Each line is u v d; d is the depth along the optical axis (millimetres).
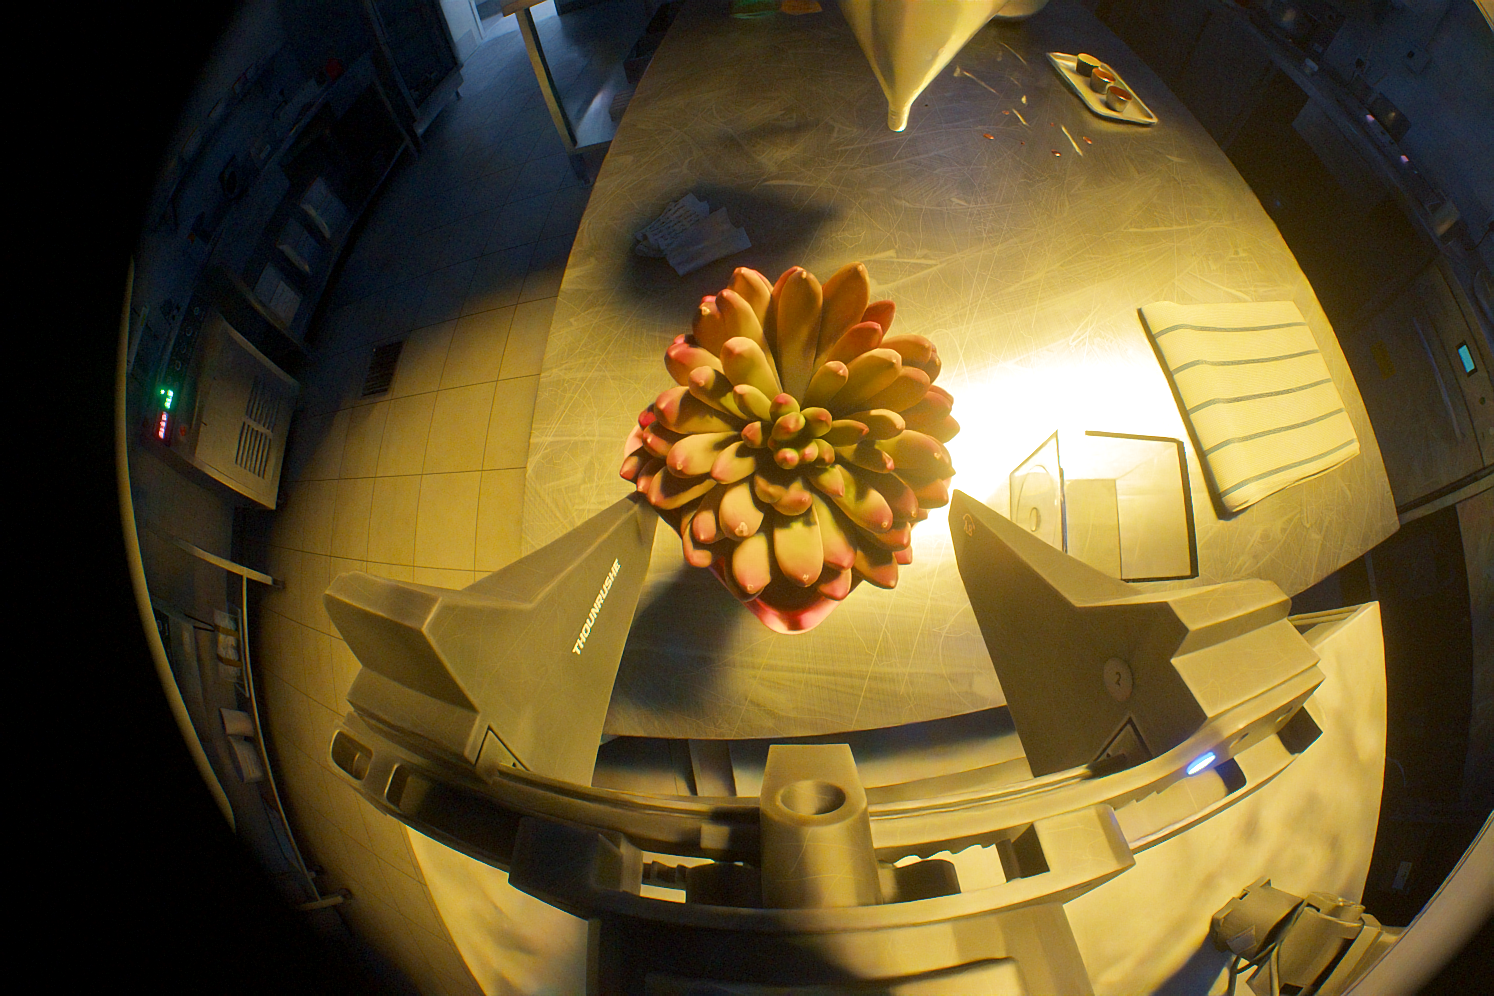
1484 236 705
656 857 171
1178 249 408
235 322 649
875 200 383
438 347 1220
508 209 1491
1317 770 207
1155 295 377
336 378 1099
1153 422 326
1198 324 356
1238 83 1354
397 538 951
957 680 247
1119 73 574
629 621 95
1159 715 53
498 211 1485
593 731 72
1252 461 313
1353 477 331
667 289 329
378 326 1218
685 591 251
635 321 316
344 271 1306
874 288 345
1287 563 291
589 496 264
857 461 113
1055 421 317
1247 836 189
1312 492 318
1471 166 669
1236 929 133
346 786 489
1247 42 1208
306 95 590
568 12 2472
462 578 959
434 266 1353
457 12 1823
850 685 241
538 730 55
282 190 625
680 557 258
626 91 1456
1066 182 424
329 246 1133
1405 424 919
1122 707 62
